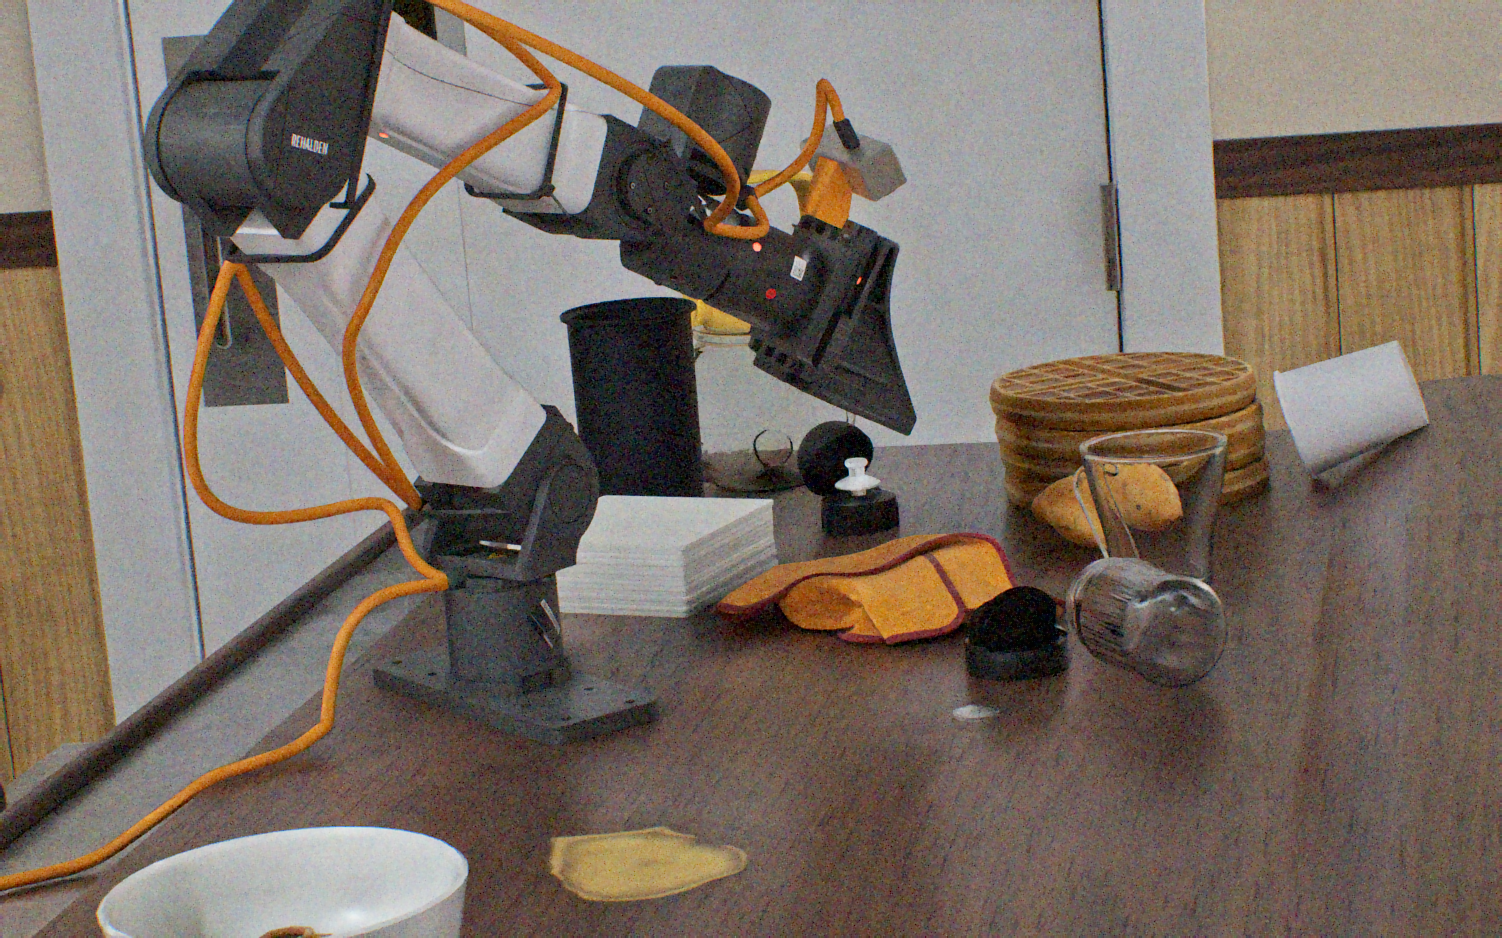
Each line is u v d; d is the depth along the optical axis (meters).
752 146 1.904
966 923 1.413
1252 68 3.403
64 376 3.745
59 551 3.790
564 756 1.710
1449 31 3.355
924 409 3.550
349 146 1.651
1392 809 1.423
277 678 2.027
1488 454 2.072
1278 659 1.775
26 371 3.751
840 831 1.550
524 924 1.459
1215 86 3.414
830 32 3.486
